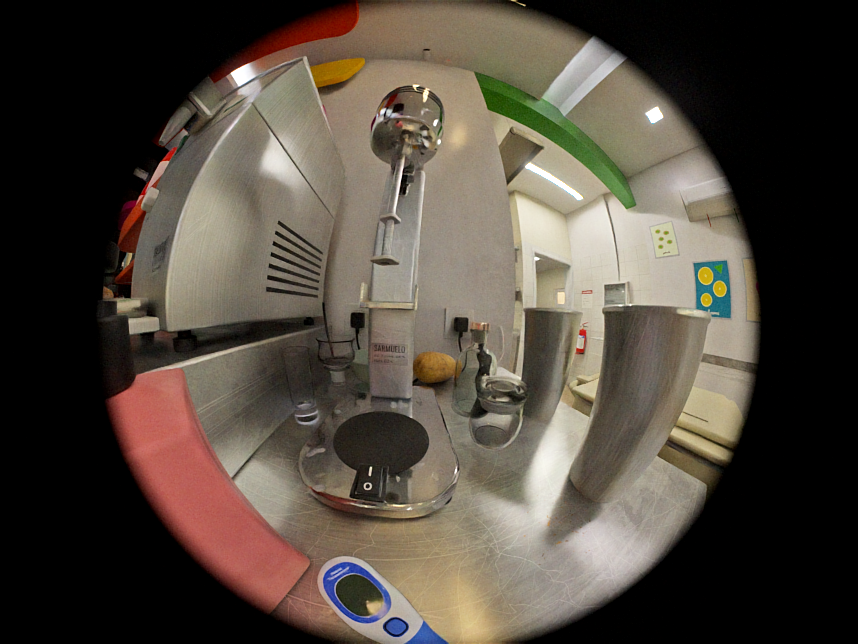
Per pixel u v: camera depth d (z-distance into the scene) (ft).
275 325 0.856
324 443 0.380
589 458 0.238
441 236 1.442
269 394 0.445
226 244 0.250
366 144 1.197
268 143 0.217
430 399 0.773
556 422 0.612
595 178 3.262
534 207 6.366
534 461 0.409
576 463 0.284
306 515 0.175
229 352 0.276
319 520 0.176
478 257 1.511
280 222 0.490
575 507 0.174
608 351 0.275
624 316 0.217
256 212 0.335
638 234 2.818
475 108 1.302
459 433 0.635
